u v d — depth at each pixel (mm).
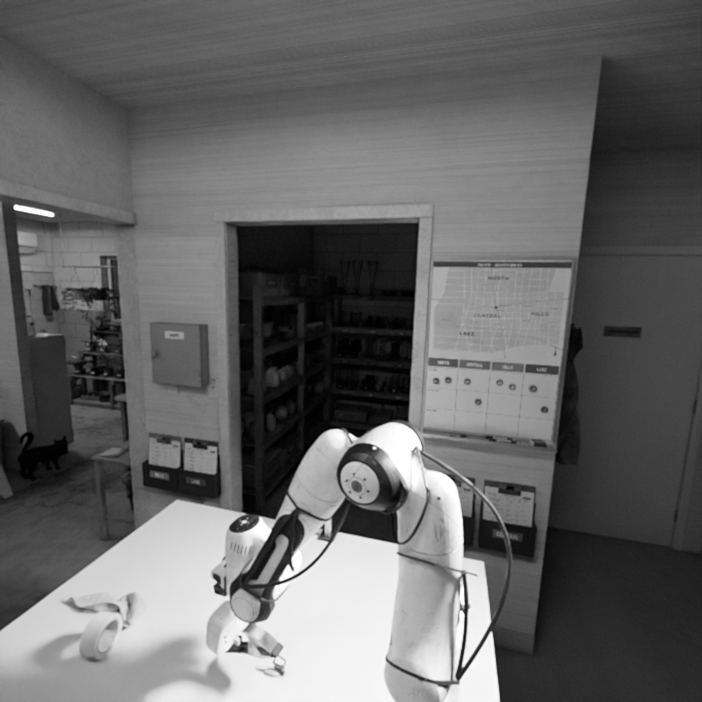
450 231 1702
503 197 1628
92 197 1861
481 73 1583
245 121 1870
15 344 3360
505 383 1723
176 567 1281
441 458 1861
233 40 1444
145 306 2176
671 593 2287
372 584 1229
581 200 1557
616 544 2728
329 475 688
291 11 1285
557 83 1520
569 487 2821
